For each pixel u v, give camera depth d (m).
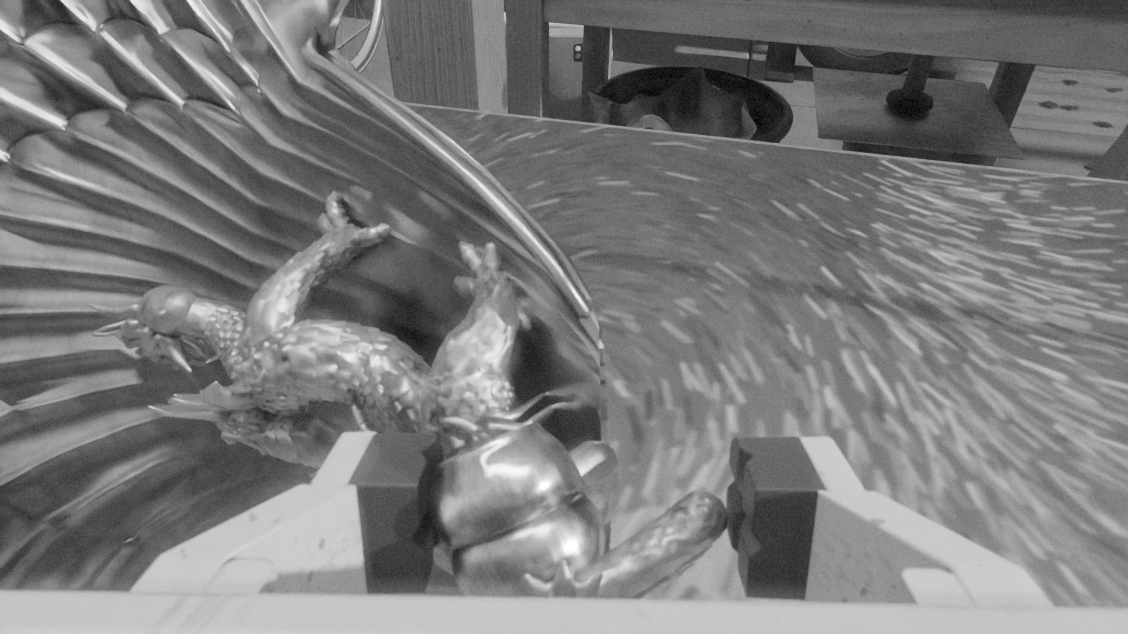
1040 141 2.349
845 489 0.099
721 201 0.619
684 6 0.976
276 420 0.145
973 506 0.385
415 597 0.069
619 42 2.995
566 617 0.065
